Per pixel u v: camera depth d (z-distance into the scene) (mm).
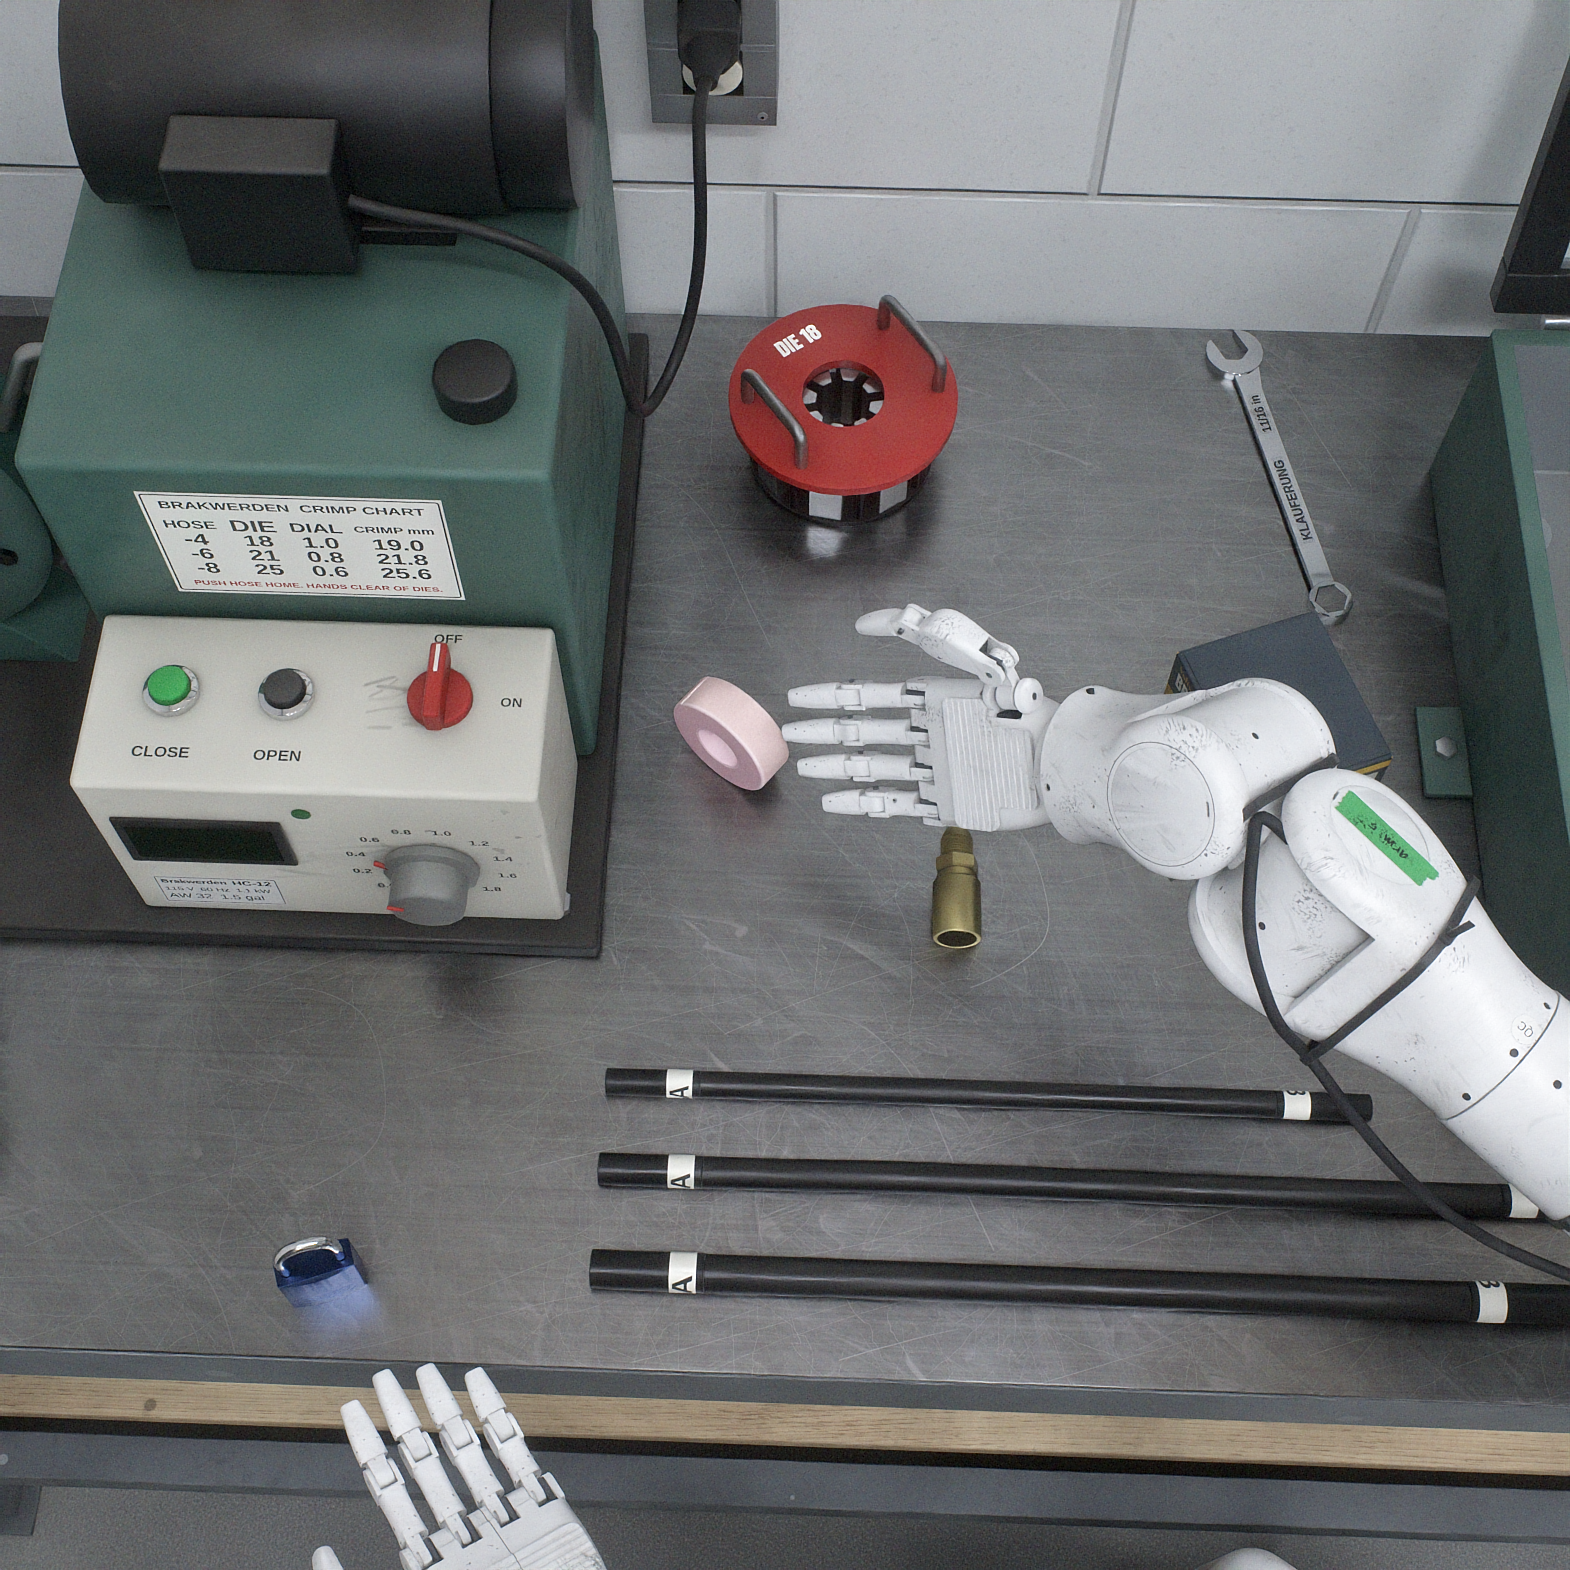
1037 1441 1783
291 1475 1790
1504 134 1291
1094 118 1292
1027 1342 1126
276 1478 1789
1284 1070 1197
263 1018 1213
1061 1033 1207
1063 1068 1198
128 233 1095
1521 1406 1115
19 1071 1198
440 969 1227
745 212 1375
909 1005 1216
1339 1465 1783
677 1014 1213
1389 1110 1186
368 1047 1205
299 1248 1074
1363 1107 1171
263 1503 1953
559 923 1222
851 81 1273
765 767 1238
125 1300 1138
